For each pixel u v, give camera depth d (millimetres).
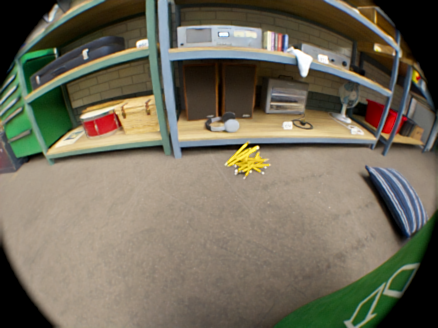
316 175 742
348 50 913
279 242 477
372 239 403
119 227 518
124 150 967
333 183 687
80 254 396
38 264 291
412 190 392
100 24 660
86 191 658
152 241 486
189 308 317
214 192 673
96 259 398
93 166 830
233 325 277
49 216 496
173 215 578
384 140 874
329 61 678
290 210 581
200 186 703
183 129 900
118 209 587
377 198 566
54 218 495
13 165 734
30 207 507
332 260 388
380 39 476
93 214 552
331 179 712
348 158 867
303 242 465
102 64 547
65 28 435
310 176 738
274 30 886
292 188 677
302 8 599
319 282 340
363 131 992
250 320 285
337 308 113
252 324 274
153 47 548
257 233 512
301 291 331
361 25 460
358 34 632
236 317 295
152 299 328
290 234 497
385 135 921
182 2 676
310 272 374
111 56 534
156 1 577
